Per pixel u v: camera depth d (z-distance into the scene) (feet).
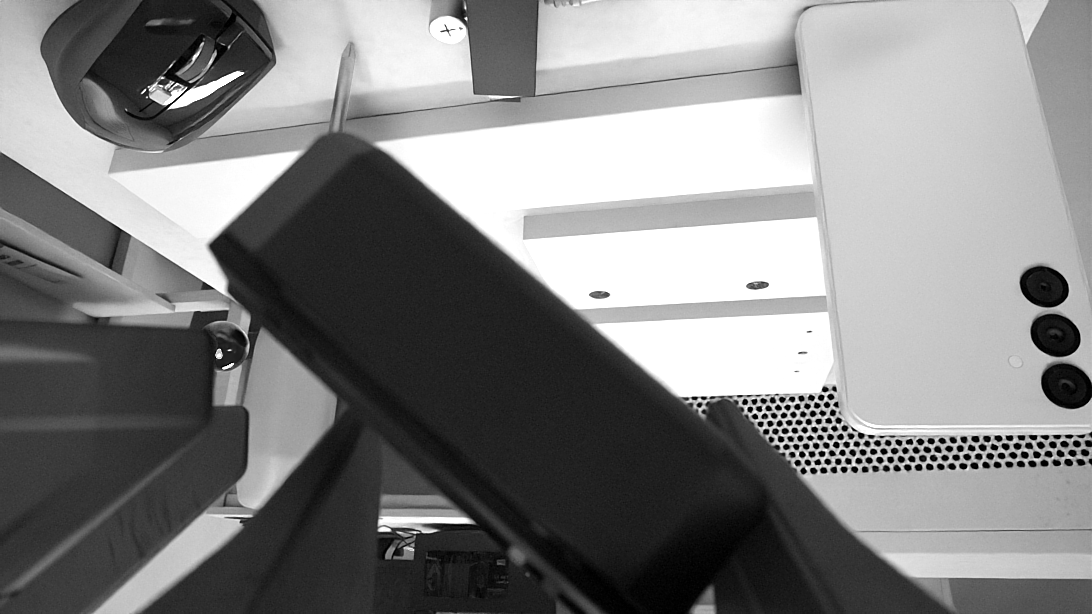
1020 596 7.850
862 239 0.808
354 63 1.012
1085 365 0.727
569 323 0.236
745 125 1.083
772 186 1.237
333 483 0.251
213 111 1.019
